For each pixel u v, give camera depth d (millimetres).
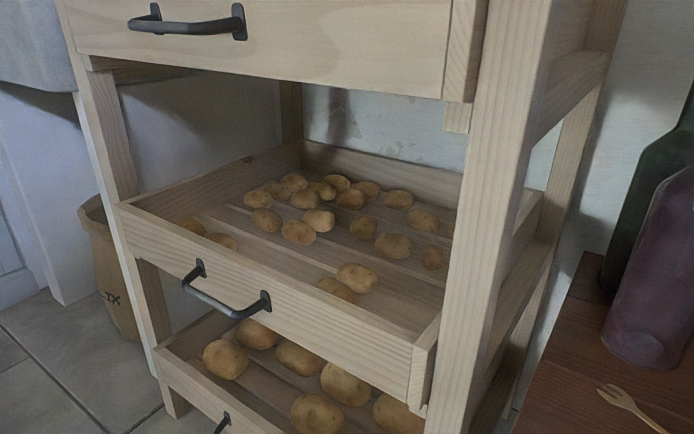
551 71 385
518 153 263
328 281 495
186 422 842
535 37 234
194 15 366
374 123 808
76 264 1149
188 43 384
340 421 639
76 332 1071
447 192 733
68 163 1061
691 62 513
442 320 348
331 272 567
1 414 859
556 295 725
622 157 592
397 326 382
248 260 479
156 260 594
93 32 469
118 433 822
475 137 274
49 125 1004
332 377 706
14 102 936
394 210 733
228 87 818
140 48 429
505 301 534
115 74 569
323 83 314
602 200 628
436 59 258
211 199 738
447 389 374
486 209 289
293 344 763
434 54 258
